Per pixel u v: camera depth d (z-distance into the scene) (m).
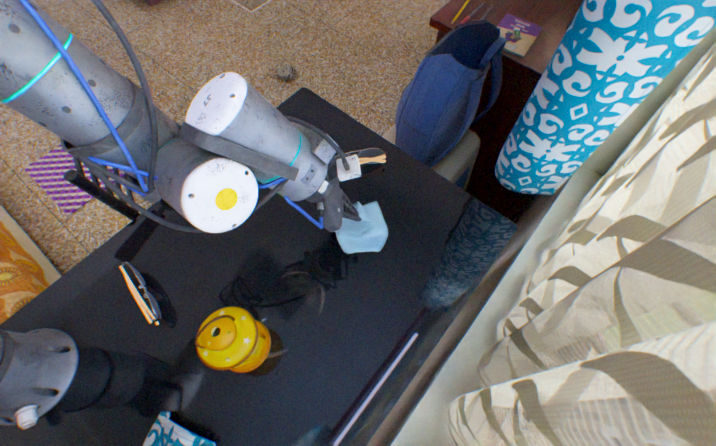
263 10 2.299
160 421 0.598
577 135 0.629
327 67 2.074
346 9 2.320
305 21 2.258
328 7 2.326
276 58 2.101
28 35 0.343
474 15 1.109
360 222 0.760
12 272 1.143
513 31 1.056
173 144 0.480
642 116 0.684
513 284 0.711
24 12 0.343
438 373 0.644
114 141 0.425
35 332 0.662
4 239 1.274
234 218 0.469
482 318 0.680
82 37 2.152
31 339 0.601
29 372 0.571
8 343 0.546
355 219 0.722
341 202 0.661
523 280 0.715
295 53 2.123
